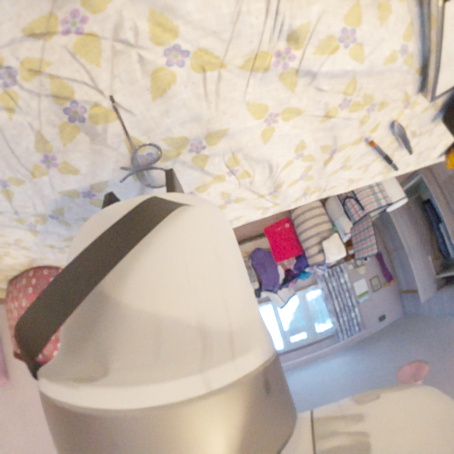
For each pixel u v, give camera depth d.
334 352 2.658
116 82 0.050
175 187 0.074
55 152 0.063
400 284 2.707
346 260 3.070
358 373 1.716
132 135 0.076
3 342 0.307
